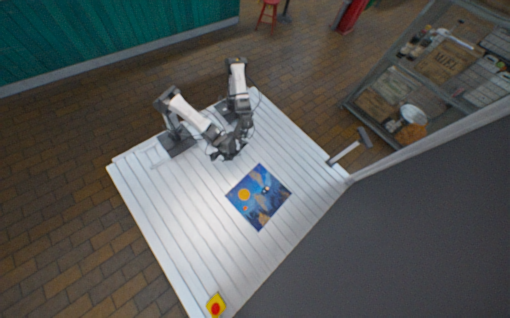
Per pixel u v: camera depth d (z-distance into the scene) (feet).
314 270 1.987
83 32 6.735
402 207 1.741
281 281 2.379
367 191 2.755
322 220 3.202
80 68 7.510
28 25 5.794
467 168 1.514
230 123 4.173
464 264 0.929
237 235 3.104
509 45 4.996
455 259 0.982
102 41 7.294
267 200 3.434
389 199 2.055
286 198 3.492
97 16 6.644
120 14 7.008
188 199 3.291
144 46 8.406
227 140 2.612
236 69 2.859
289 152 3.977
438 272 0.992
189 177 3.480
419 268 1.094
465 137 1.945
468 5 4.250
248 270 2.888
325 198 3.578
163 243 2.967
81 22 6.500
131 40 7.903
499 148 1.430
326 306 1.405
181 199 3.278
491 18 4.099
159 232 2.999
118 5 6.775
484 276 0.826
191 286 2.717
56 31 6.282
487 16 4.126
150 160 3.584
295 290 1.936
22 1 5.378
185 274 2.777
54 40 6.418
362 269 1.448
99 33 7.046
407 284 1.066
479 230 1.015
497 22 4.065
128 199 3.182
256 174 3.653
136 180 3.348
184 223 3.102
